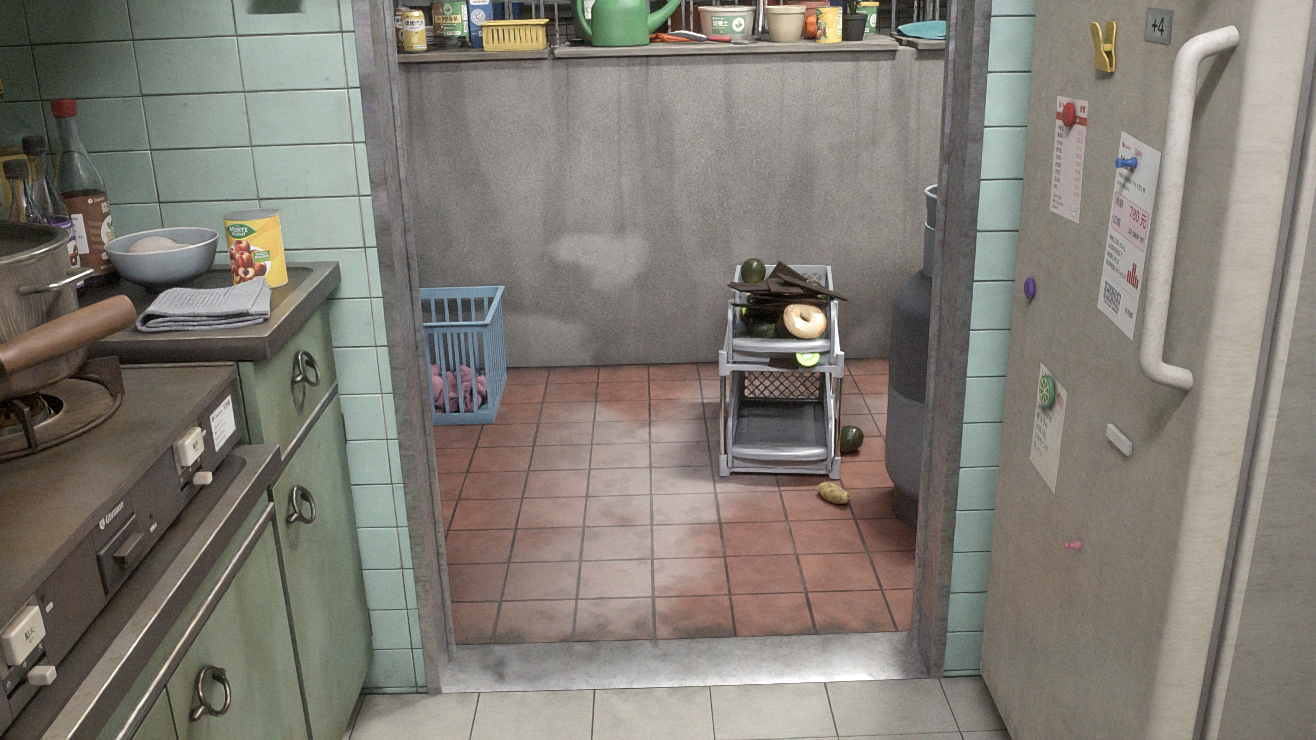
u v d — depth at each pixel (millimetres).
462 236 3465
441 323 3069
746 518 2618
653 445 3017
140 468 1105
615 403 3304
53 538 960
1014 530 1677
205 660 1223
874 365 3554
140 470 1105
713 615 2237
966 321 1791
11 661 866
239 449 1407
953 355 1811
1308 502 1120
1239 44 992
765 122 3364
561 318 3561
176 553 1167
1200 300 1083
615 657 2101
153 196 1702
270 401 1465
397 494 1880
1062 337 1459
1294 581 1151
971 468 1885
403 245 1808
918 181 3433
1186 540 1135
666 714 1947
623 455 2961
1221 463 1102
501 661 2096
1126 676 1278
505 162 3390
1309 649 1180
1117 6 1251
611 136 3370
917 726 1898
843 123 3369
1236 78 1000
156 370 1358
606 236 3474
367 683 2007
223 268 1694
